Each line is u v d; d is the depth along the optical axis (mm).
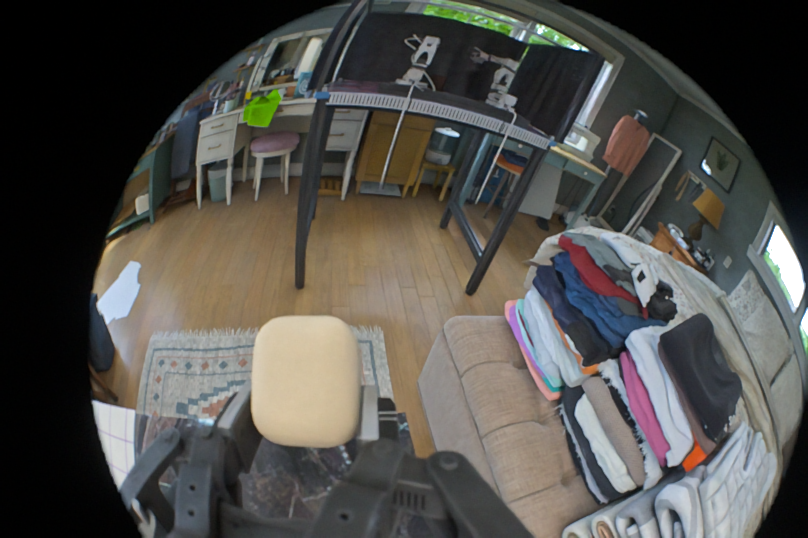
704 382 408
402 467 88
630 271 592
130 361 731
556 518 569
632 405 512
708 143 1488
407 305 1464
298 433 98
